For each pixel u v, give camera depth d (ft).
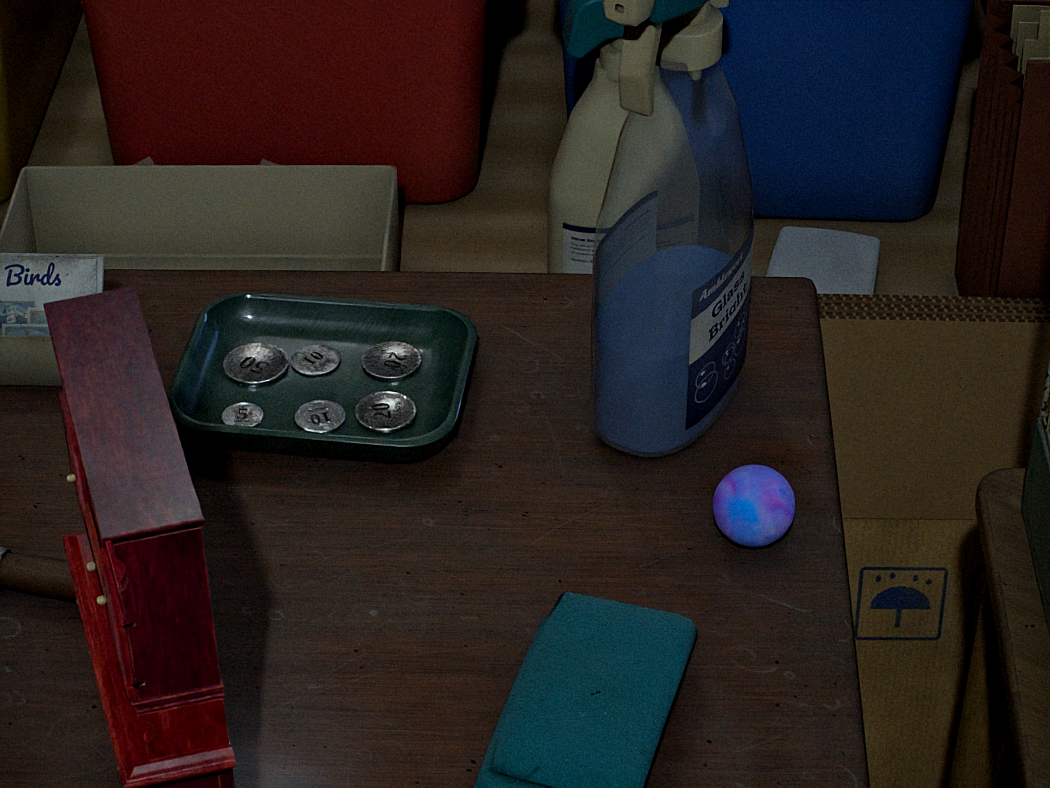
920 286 5.199
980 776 4.408
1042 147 4.508
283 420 3.639
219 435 3.560
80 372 2.784
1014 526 3.962
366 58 5.152
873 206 5.344
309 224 5.215
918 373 4.719
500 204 5.438
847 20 5.008
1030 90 4.426
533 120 5.712
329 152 5.327
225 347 3.772
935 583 4.965
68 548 3.116
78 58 5.957
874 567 4.948
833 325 4.670
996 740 4.352
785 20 5.016
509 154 5.598
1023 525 3.964
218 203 5.182
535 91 5.814
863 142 5.224
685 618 3.213
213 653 2.735
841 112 5.172
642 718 3.061
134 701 2.746
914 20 4.999
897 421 4.775
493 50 5.965
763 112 5.182
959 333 4.671
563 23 5.114
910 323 4.663
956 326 4.664
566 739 3.034
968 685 4.309
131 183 5.151
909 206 5.342
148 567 2.625
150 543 2.605
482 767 3.059
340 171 5.125
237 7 5.063
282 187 5.153
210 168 5.124
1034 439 3.883
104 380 2.773
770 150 5.251
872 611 5.003
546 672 3.124
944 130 5.233
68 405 2.738
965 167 5.564
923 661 5.065
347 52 5.142
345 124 5.274
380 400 3.665
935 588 4.971
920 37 5.028
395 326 3.789
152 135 5.297
